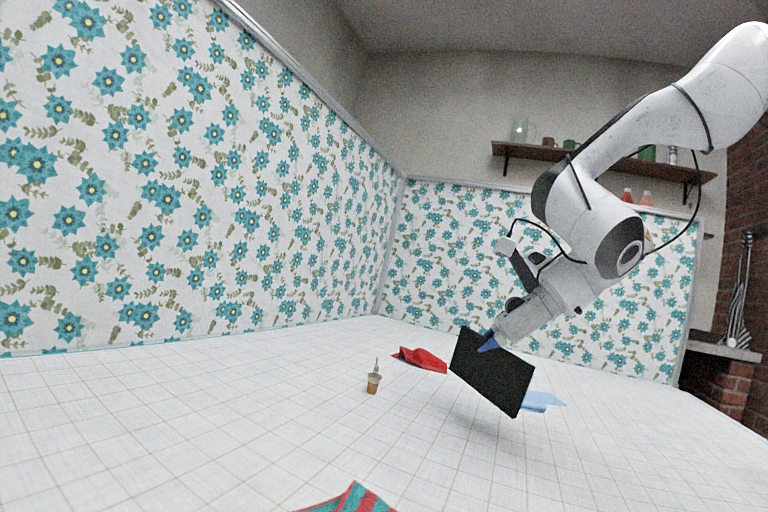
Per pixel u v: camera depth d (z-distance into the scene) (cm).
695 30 133.1
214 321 65.3
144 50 40.5
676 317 101.1
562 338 116.9
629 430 54.7
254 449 32.3
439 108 225.0
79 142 35.6
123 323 46.4
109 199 41.5
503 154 201.0
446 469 36.4
